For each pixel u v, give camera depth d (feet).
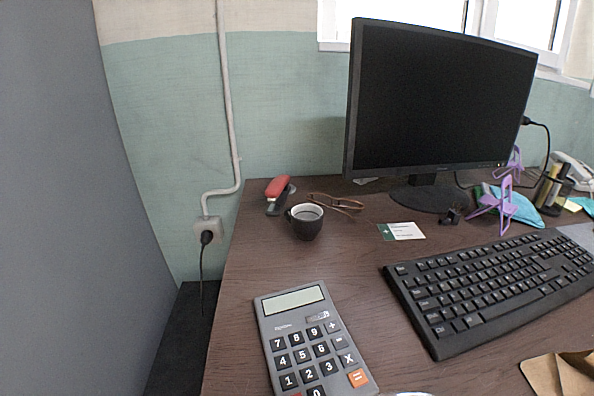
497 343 0.741
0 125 0.804
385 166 1.592
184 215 2.359
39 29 0.954
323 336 0.797
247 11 1.584
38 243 1.017
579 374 0.517
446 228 1.458
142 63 1.647
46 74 1.059
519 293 0.883
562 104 2.232
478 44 1.285
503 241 1.205
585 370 0.534
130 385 1.571
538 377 0.582
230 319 0.906
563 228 1.352
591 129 2.465
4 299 0.766
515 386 0.588
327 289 1.053
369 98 1.345
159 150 2.007
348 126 1.419
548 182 1.493
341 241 1.372
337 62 1.843
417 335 0.820
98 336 1.365
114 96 1.727
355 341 0.818
